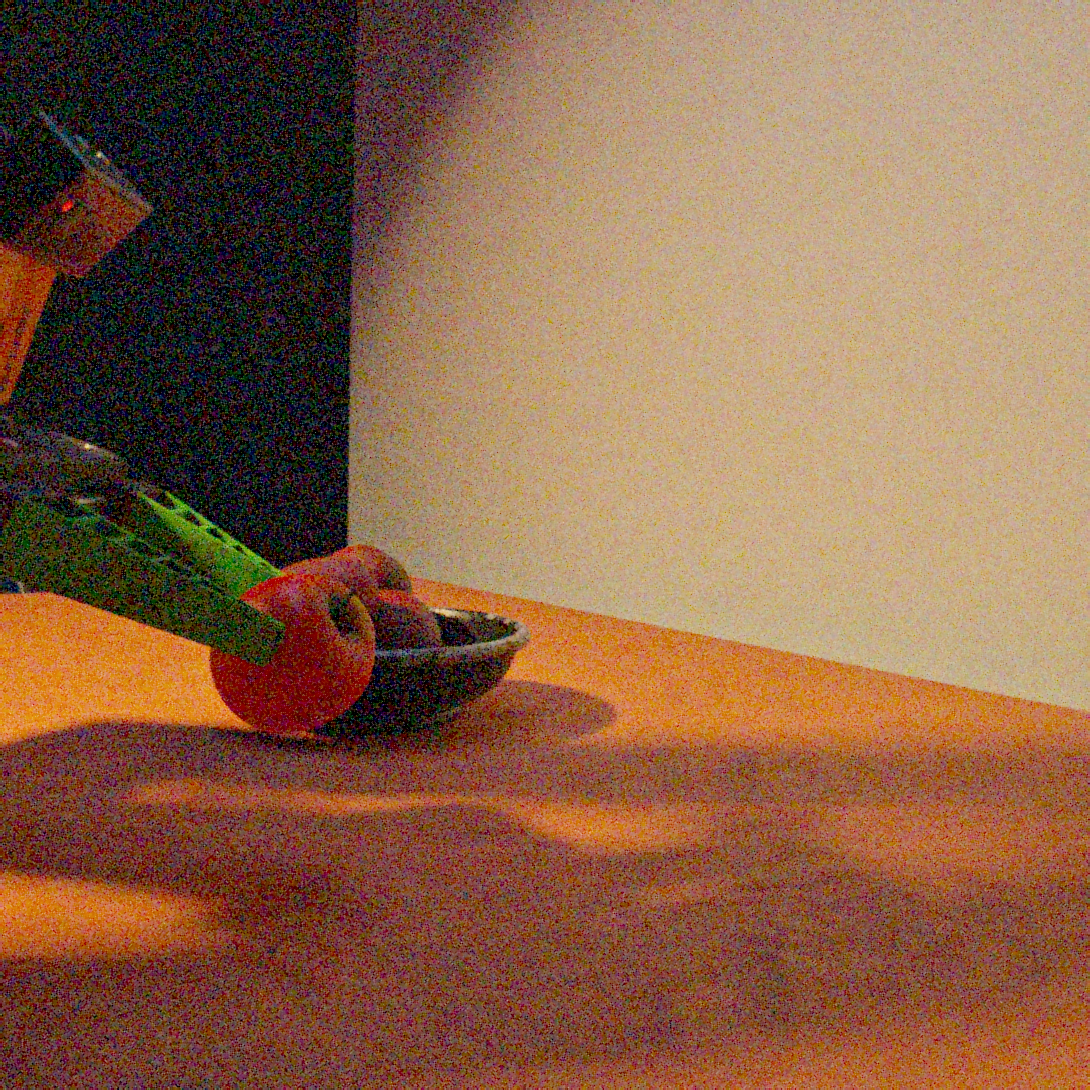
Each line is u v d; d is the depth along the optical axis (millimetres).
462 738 710
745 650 1077
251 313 3913
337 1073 318
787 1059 332
